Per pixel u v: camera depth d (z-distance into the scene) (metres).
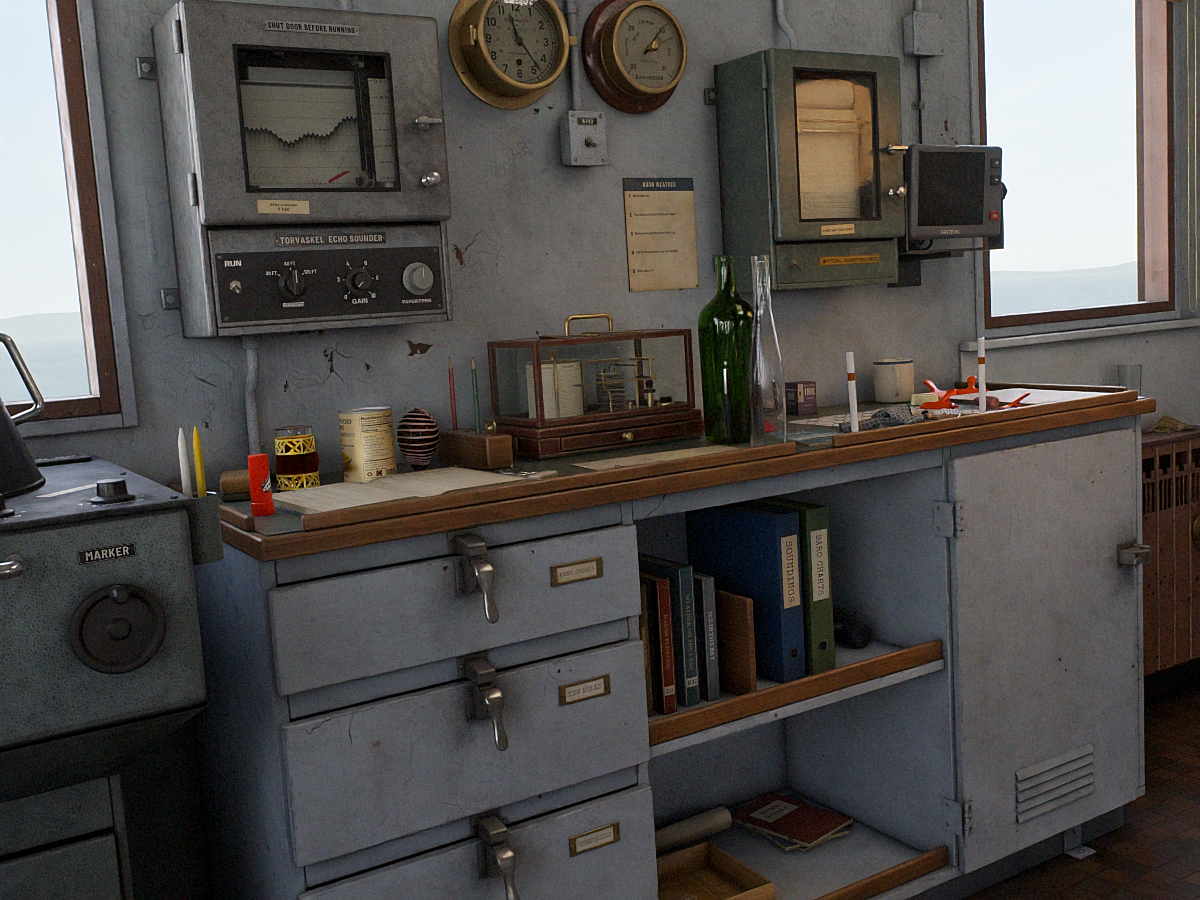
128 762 1.334
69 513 1.203
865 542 2.255
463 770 1.596
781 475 1.879
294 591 1.457
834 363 2.550
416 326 2.040
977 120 2.719
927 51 2.579
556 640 1.680
